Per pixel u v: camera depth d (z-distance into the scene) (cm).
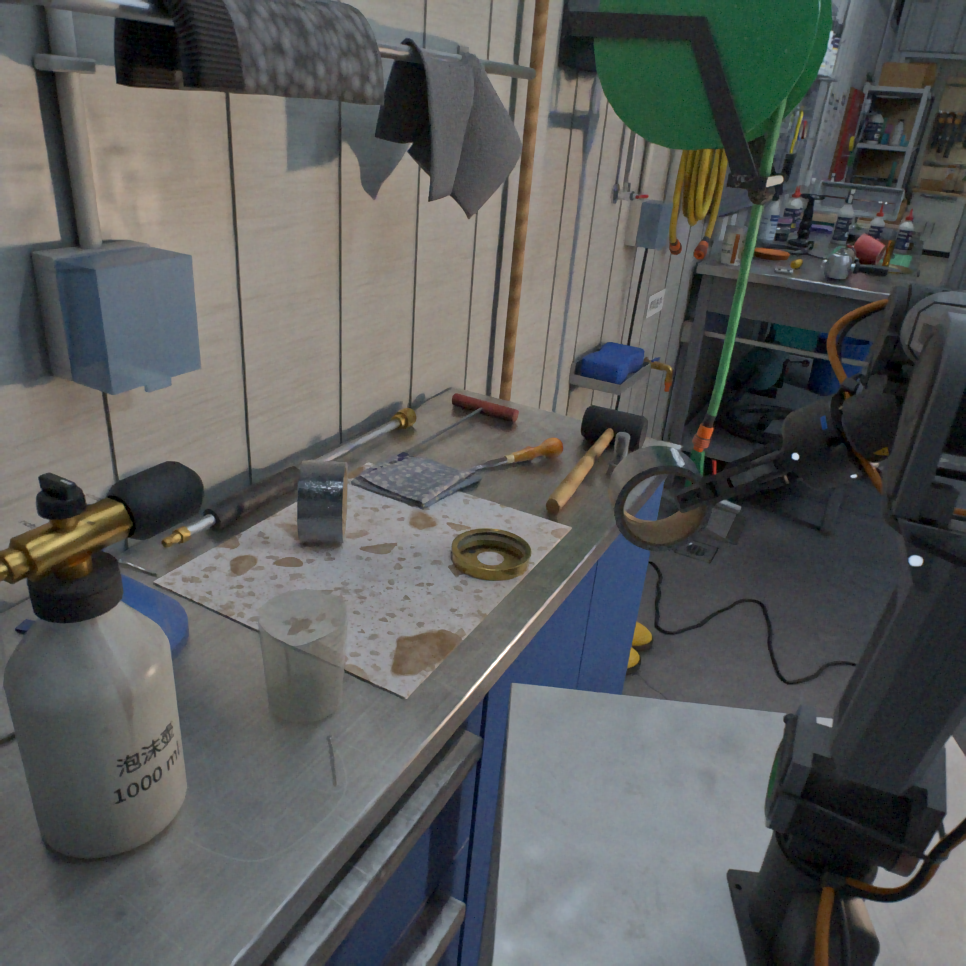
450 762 67.9
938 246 1012.2
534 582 87.0
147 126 75.2
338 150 100.4
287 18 68.0
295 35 68.3
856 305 261.0
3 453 71.4
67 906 49.2
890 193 410.0
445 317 135.4
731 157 139.0
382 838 60.4
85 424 78.1
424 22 108.6
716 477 68.8
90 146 70.7
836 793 46.8
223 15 61.7
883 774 42.5
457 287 136.2
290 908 51.1
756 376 357.8
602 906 54.8
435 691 69.7
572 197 169.5
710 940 53.1
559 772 65.5
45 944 47.0
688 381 297.3
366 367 118.5
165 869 52.1
